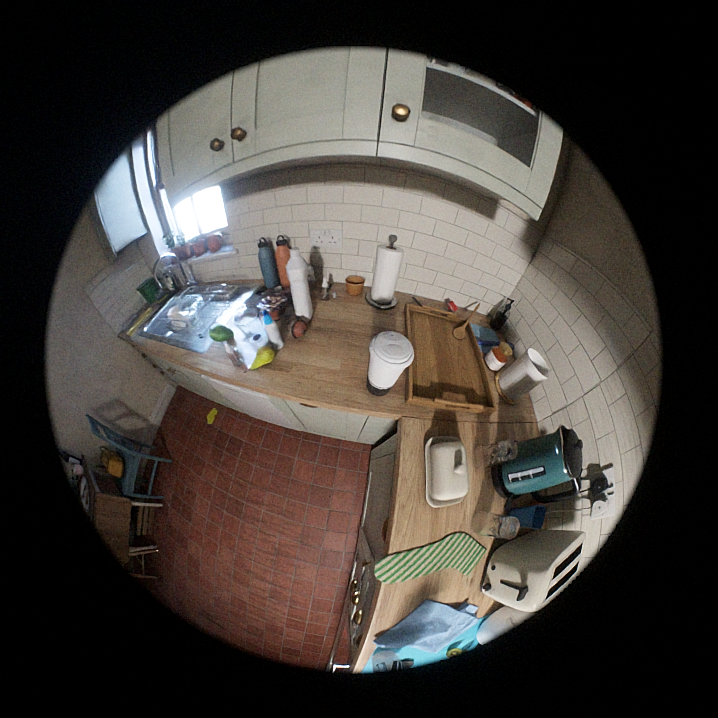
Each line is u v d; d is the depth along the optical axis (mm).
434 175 325
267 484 924
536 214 157
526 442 259
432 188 377
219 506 731
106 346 397
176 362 461
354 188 431
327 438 1184
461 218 434
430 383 462
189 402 1186
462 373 491
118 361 529
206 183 194
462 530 224
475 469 318
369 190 432
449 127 93
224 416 1178
